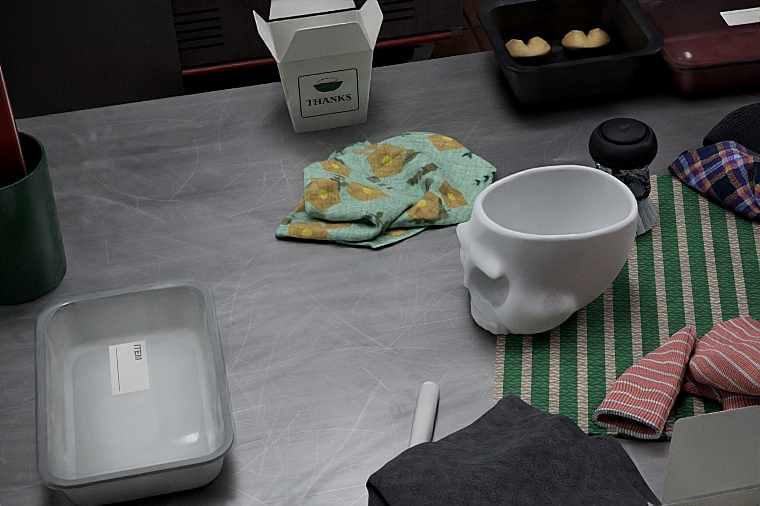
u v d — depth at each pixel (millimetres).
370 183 1455
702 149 1430
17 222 1299
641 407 1171
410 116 1570
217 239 1416
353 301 1333
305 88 1516
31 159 1353
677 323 1281
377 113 1578
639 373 1201
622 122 1339
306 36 1450
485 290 1264
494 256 1224
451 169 1475
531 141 1521
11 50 1689
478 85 1612
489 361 1261
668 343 1220
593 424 1189
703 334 1268
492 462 1111
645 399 1178
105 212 1460
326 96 1529
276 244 1405
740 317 1271
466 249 1251
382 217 1388
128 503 1153
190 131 1568
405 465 1109
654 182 1446
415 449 1128
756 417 999
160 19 2707
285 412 1224
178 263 1390
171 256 1399
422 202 1409
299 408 1227
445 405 1221
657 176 1454
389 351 1277
